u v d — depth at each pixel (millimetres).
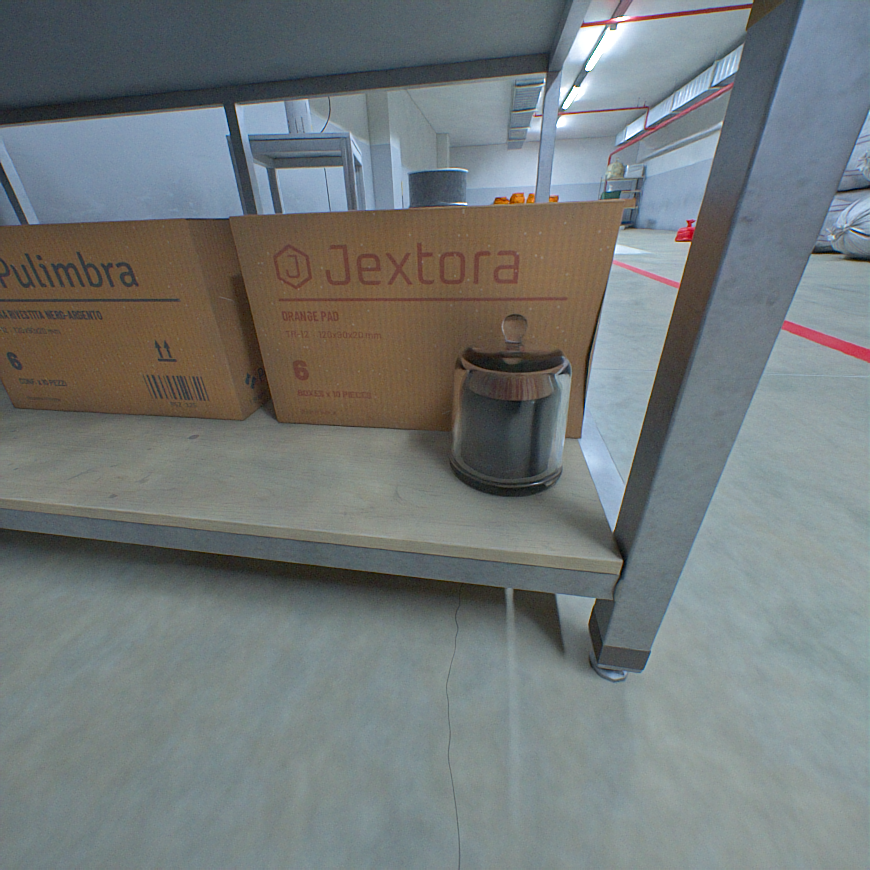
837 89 156
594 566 300
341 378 471
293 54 951
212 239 452
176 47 893
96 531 391
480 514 344
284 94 1131
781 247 184
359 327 436
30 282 481
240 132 1194
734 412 224
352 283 414
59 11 732
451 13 789
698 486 250
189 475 414
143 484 402
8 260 471
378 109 5289
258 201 1299
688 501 257
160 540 380
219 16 769
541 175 1116
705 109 8390
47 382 556
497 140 12369
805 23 149
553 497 362
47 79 1048
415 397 466
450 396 457
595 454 454
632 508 287
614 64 6482
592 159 12664
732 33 5506
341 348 452
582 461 414
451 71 1043
